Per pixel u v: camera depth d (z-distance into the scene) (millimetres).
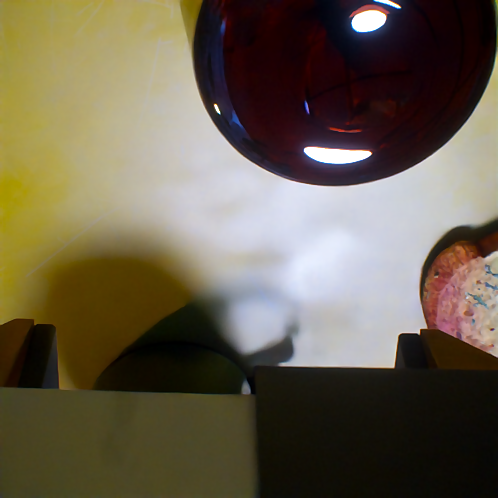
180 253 517
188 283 527
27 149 478
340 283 535
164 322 539
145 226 506
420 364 96
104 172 488
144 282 524
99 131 476
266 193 502
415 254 528
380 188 505
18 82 459
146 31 451
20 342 94
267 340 551
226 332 546
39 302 526
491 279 525
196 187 497
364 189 505
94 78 462
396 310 547
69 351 545
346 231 517
